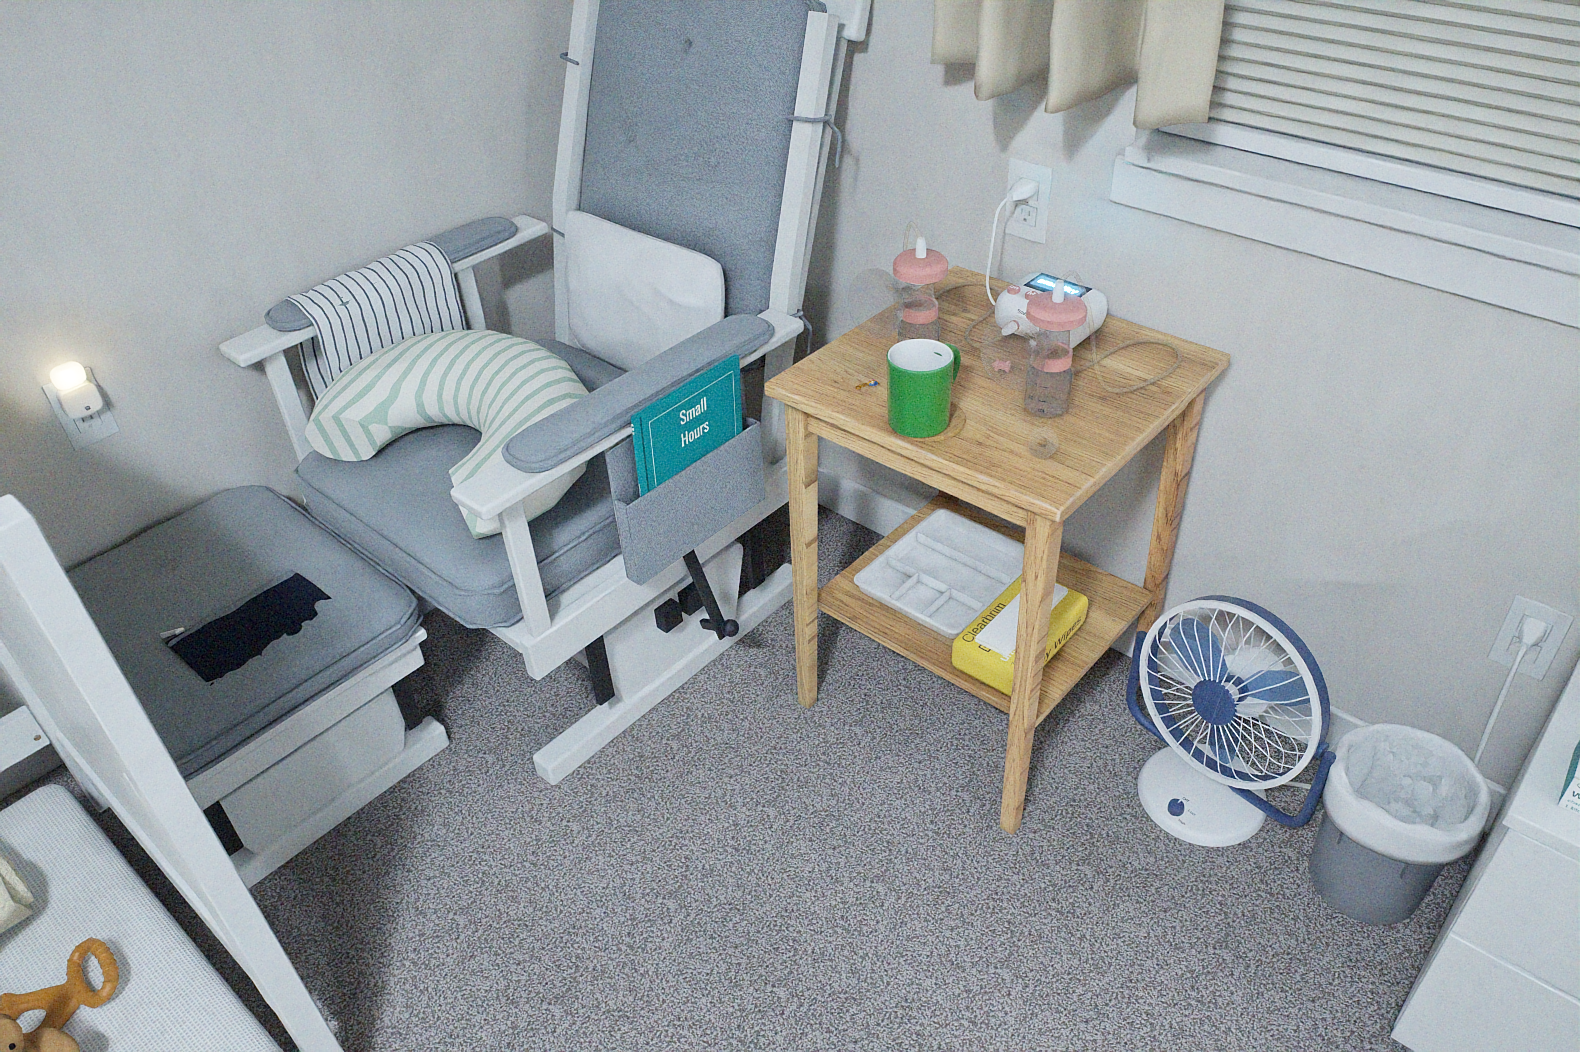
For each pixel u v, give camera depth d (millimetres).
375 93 1846
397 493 1703
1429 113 1306
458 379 1716
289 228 1826
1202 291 1547
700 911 1615
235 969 1571
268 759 1565
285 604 1603
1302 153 1405
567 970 1552
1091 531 1897
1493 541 1447
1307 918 1564
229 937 1195
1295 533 1638
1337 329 1448
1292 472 1592
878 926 1585
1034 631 1440
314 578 1655
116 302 1670
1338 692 1724
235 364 1847
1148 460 1748
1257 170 1411
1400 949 1520
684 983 1530
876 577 1824
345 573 1670
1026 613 1434
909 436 1397
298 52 1727
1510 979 1162
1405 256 1337
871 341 1600
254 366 1873
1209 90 1306
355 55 1796
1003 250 1733
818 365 1556
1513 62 1218
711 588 1928
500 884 1663
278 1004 1249
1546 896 1084
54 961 1443
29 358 1610
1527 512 1399
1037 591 1401
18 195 1520
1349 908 1551
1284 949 1529
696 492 1625
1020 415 1440
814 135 1657
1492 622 1502
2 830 1610
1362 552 1580
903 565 1818
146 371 1743
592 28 1903
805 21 1633
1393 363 1421
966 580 1809
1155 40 1265
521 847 1712
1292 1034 1437
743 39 1687
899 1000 1499
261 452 1944
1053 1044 1443
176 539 1741
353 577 1662
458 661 2027
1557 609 1432
